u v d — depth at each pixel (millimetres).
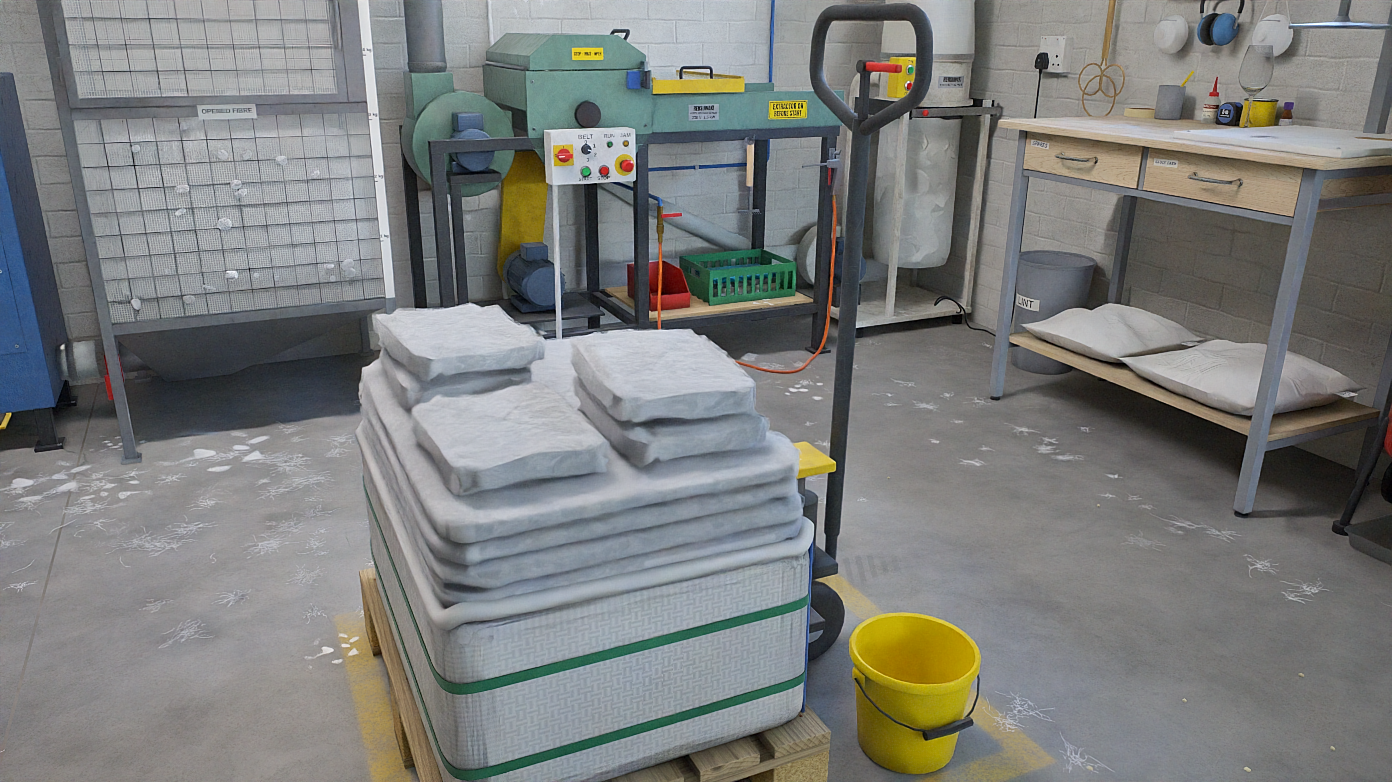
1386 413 2686
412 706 1619
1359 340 2796
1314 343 2914
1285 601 2195
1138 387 2846
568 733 1385
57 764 1685
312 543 2404
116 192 2691
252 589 2208
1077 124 2974
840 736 1767
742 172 4229
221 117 2662
